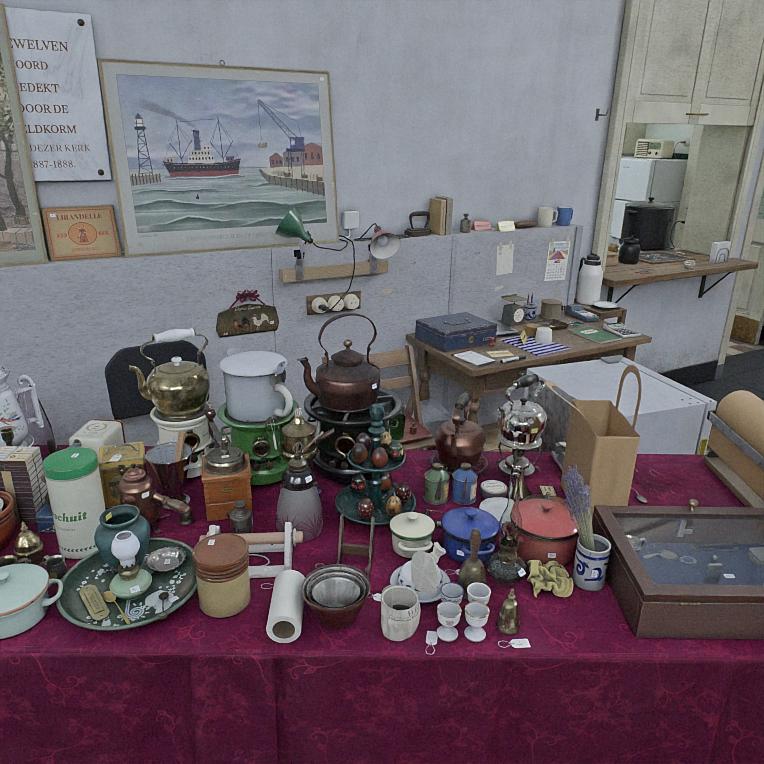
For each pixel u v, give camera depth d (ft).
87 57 7.489
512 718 4.412
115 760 4.495
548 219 11.204
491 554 5.040
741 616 4.247
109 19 7.538
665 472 6.398
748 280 18.093
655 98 11.748
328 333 9.829
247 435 5.785
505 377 9.527
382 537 5.307
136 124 7.926
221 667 4.183
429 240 10.131
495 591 4.722
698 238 14.629
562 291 11.836
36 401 6.056
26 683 4.172
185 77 8.077
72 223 7.970
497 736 4.448
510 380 9.595
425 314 10.562
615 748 4.463
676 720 4.390
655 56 11.406
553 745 4.445
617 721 4.368
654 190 19.377
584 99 11.129
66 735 4.373
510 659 4.161
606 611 4.548
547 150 11.116
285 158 8.868
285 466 5.992
